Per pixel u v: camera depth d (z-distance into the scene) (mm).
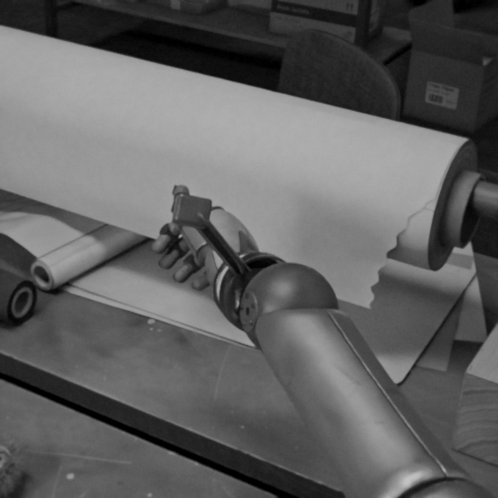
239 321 796
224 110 1191
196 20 4400
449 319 1309
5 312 1218
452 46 3898
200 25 4342
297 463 1054
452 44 3891
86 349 1214
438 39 3912
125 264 1389
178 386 1159
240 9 4568
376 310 1318
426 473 589
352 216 1122
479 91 3932
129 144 1238
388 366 1206
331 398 661
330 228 1142
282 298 747
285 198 1156
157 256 1413
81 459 1072
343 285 1166
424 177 1083
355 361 680
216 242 787
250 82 4396
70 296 1316
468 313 1325
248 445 1075
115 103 1243
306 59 2055
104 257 1367
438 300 1343
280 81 2135
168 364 1195
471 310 1331
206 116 1195
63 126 1280
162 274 1370
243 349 1231
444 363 1225
